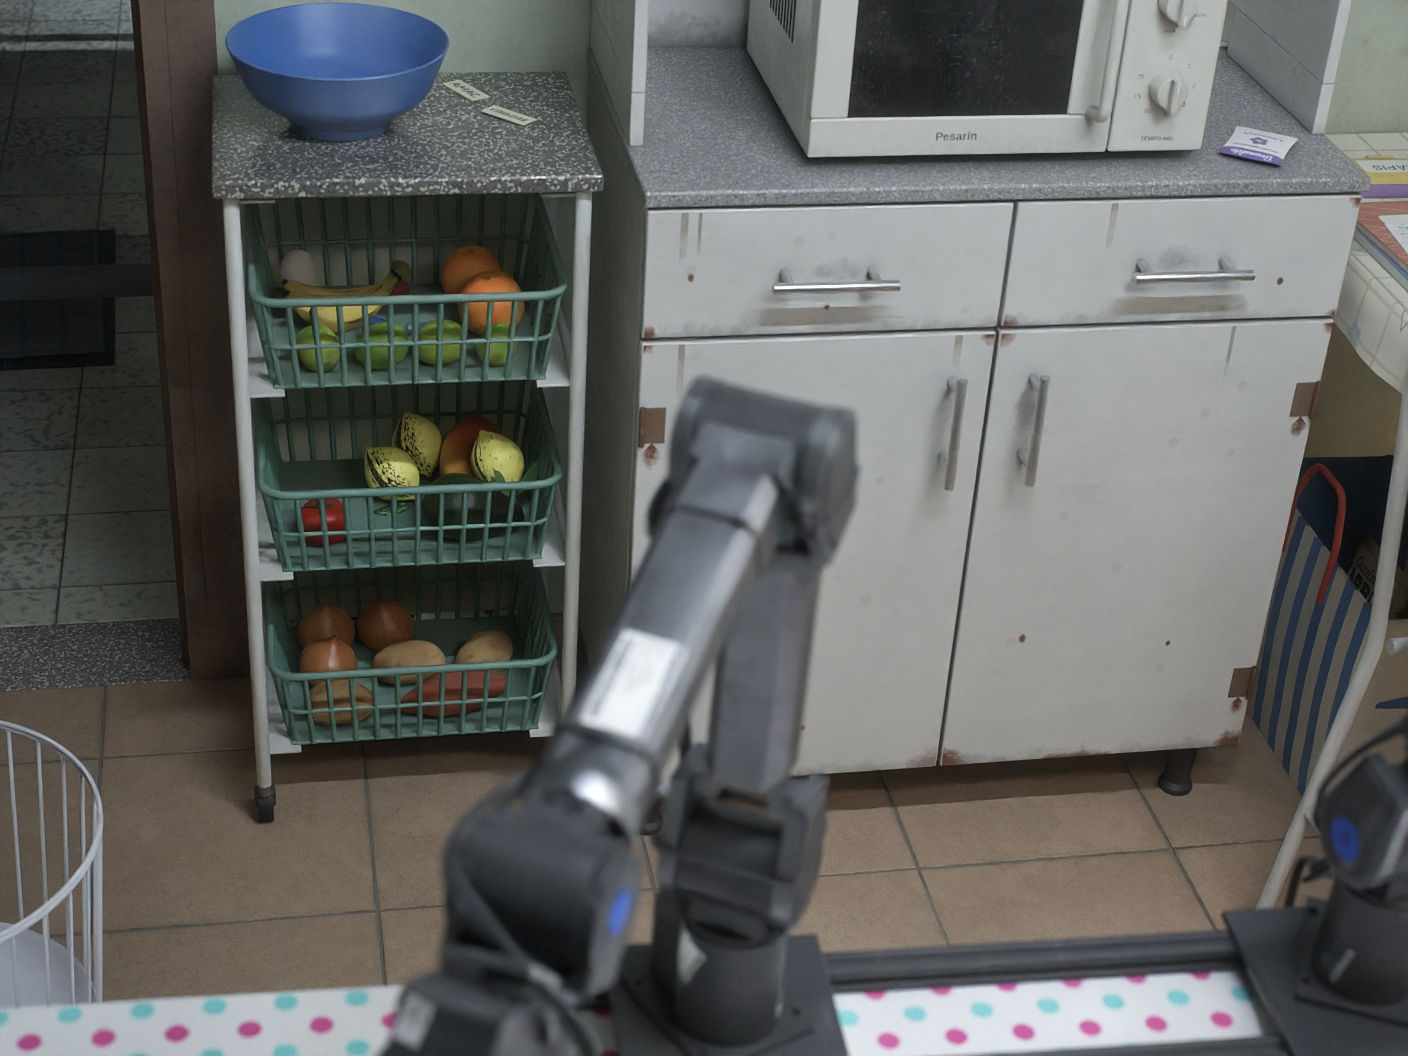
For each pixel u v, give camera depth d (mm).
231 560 2932
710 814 1299
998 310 2450
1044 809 2889
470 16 2614
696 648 1040
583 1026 926
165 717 2948
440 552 2621
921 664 2687
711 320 2391
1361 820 1341
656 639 1039
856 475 1169
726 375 2430
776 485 1106
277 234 2660
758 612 1215
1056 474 2577
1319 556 2851
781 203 2331
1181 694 2787
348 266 2690
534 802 982
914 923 2689
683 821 1290
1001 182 2373
